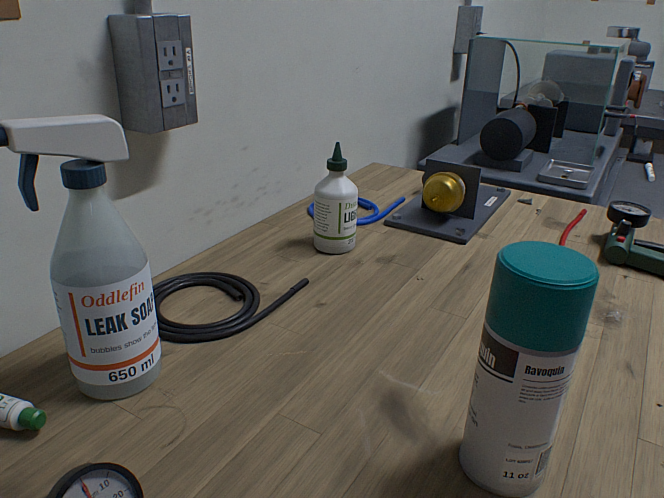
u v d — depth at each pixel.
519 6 1.931
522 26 2.039
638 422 0.467
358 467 0.418
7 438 0.433
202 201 0.743
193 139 0.699
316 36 0.880
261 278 0.687
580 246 0.797
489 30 1.688
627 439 0.449
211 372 0.517
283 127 0.864
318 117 0.947
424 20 1.237
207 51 0.681
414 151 1.383
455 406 0.482
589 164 1.191
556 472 0.416
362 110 1.083
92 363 0.456
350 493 0.396
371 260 0.740
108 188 0.603
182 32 0.580
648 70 2.140
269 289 0.662
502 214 0.905
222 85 0.720
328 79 0.944
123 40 0.548
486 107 1.439
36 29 0.489
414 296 0.655
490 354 0.363
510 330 0.343
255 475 0.408
